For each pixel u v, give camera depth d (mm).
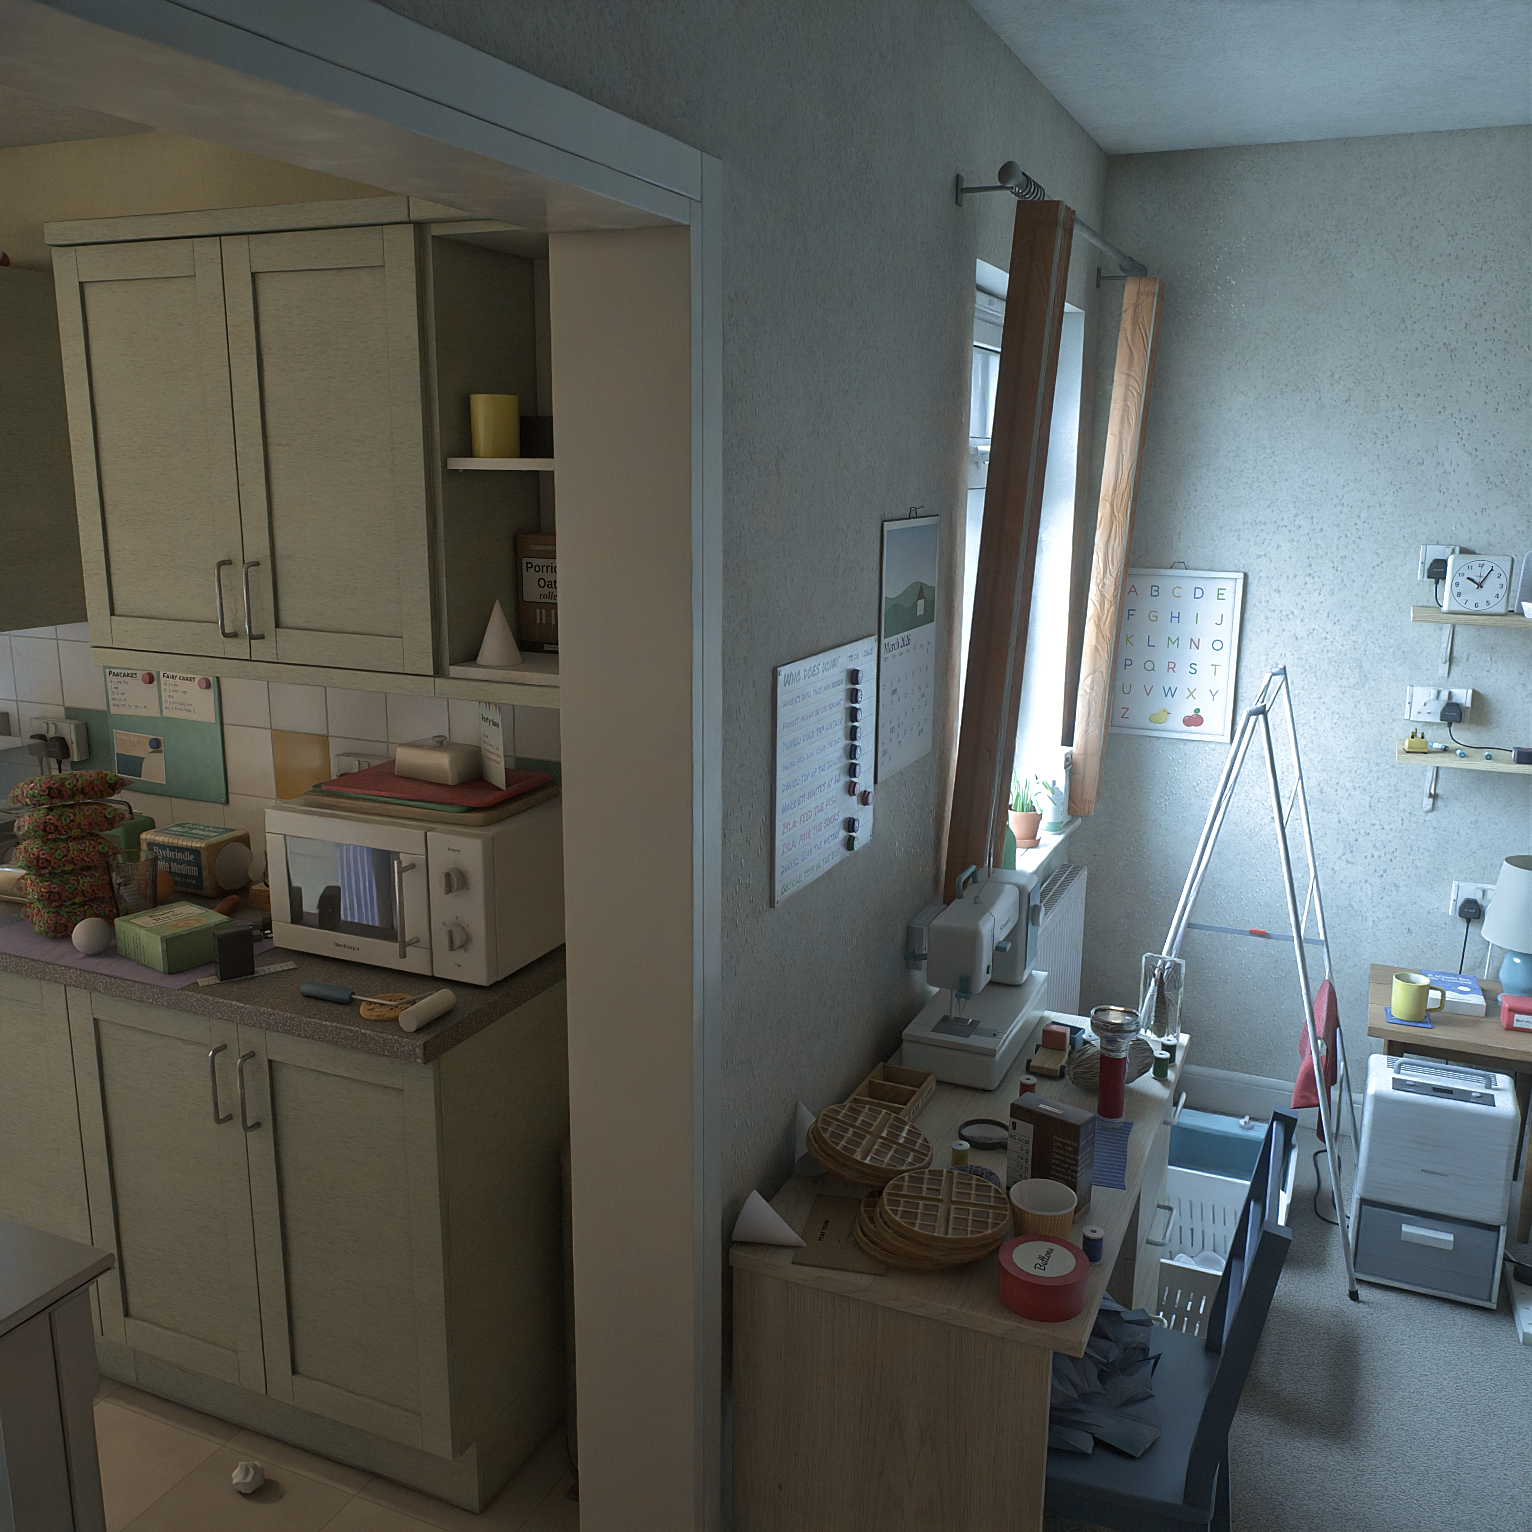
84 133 2729
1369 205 3300
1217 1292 2089
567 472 1611
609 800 1676
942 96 2271
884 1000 2451
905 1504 1827
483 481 2347
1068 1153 1910
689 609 1582
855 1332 1805
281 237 2253
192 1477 2444
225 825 2988
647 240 1514
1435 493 3363
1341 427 3418
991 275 2776
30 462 2823
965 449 2588
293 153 1152
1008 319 2425
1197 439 3557
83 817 2492
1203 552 3605
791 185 1758
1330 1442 2564
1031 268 2398
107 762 3095
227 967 2312
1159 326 3462
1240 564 3574
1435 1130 2929
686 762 1622
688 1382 1802
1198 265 3476
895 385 2194
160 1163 2434
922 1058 2348
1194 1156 3517
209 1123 2364
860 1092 2242
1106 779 3824
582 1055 1767
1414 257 3284
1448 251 3254
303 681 2417
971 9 2368
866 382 2073
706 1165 1767
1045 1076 2386
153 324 2406
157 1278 2499
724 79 1564
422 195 1334
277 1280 2360
